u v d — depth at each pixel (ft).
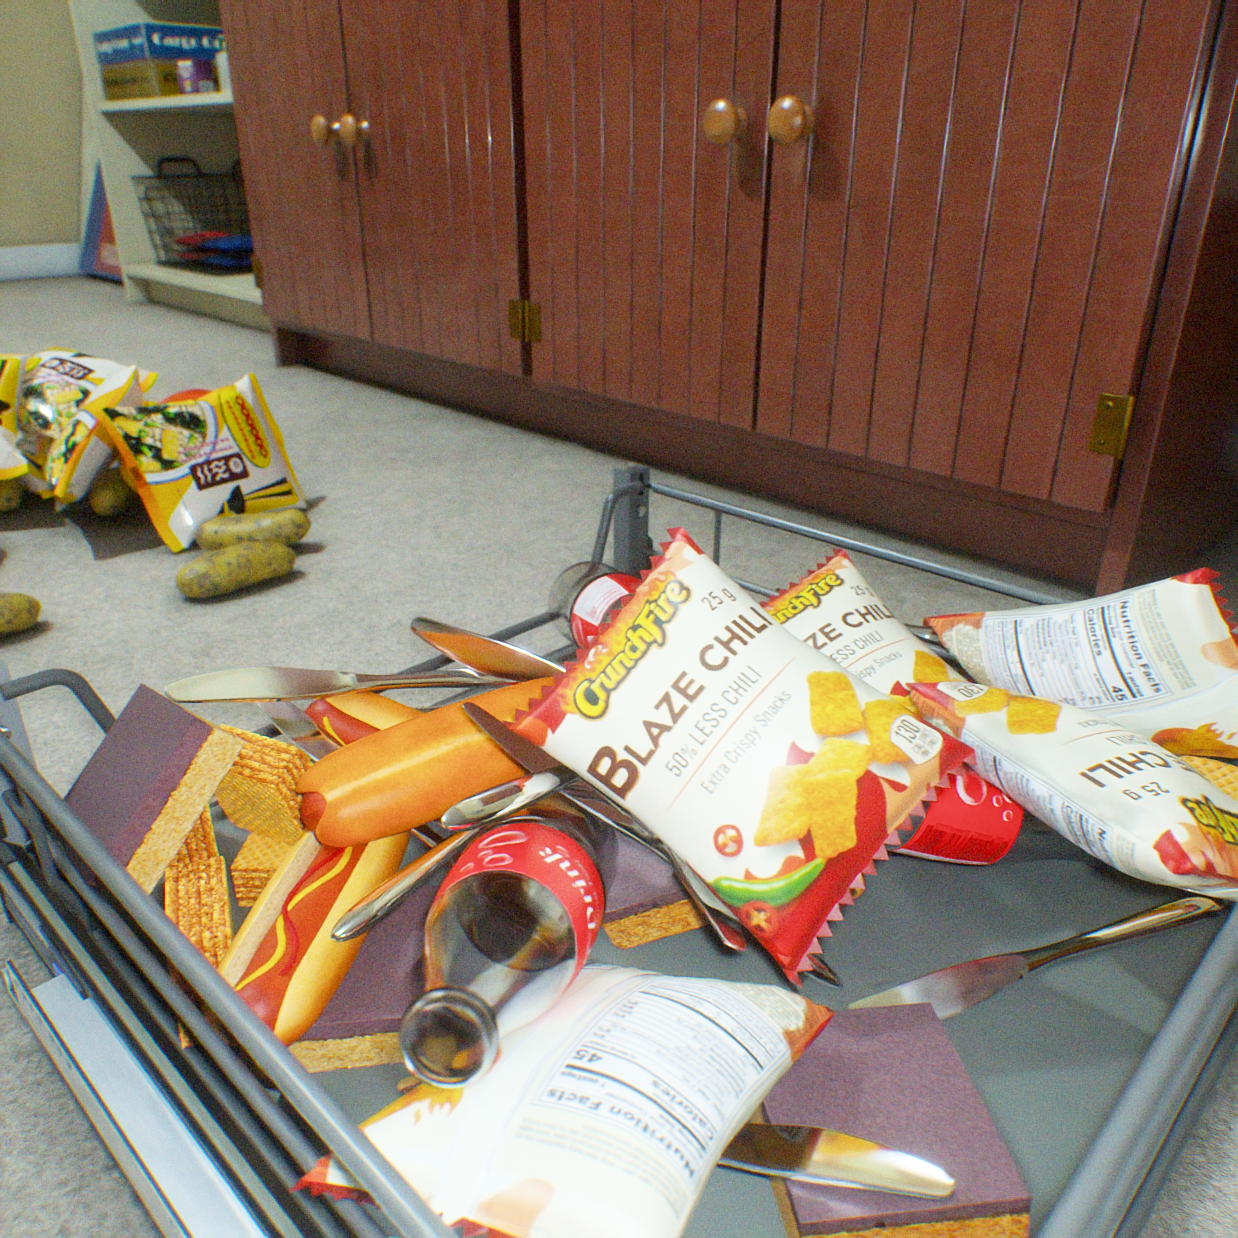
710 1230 1.109
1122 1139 0.830
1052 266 2.461
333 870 1.384
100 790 1.477
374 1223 0.939
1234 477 3.070
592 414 4.174
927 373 2.784
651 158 3.264
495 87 3.693
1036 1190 1.151
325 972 1.238
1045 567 2.941
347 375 5.527
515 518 3.398
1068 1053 1.324
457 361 4.368
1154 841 1.153
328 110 4.516
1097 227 2.363
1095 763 1.287
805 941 1.239
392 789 1.419
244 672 1.481
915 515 3.204
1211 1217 1.179
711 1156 0.921
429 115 4.014
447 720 1.502
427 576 2.941
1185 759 1.667
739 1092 1.002
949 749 1.261
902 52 2.573
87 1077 1.145
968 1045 1.336
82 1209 1.190
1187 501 2.807
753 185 3.013
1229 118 2.169
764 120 2.921
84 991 1.368
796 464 3.487
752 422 3.293
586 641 1.967
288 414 4.724
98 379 3.536
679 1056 1.003
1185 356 2.431
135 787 1.405
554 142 3.558
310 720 1.557
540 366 3.973
